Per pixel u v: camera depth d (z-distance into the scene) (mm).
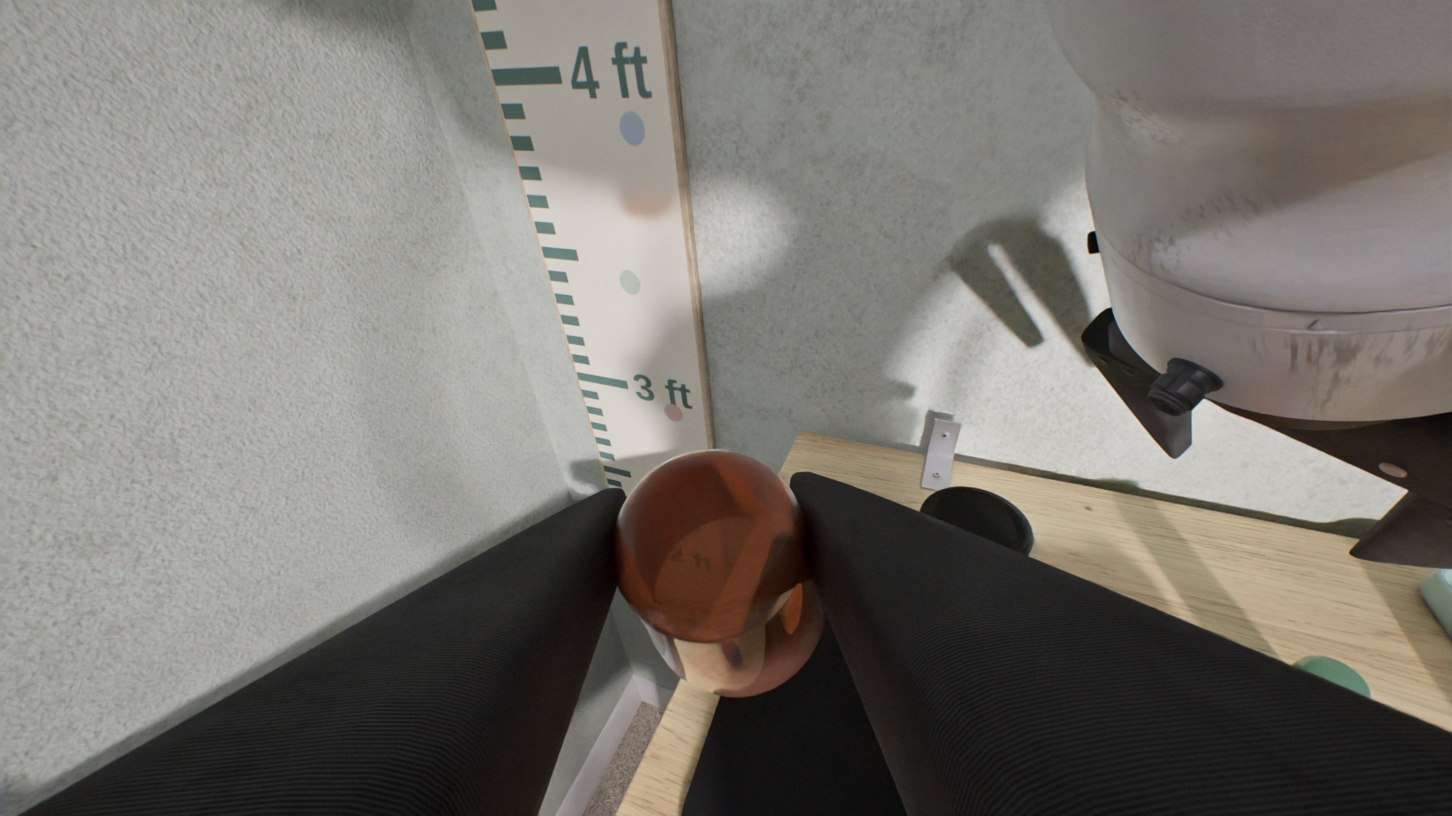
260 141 393
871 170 403
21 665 333
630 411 651
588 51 416
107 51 317
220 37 362
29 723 341
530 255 578
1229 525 432
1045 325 423
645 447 682
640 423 658
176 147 352
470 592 55
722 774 308
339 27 426
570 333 609
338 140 441
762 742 320
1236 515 458
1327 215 74
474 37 456
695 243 493
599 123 447
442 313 564
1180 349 118
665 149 440
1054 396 455
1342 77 55
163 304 361
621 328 576
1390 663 339
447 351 579
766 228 461
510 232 569
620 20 394
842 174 412
